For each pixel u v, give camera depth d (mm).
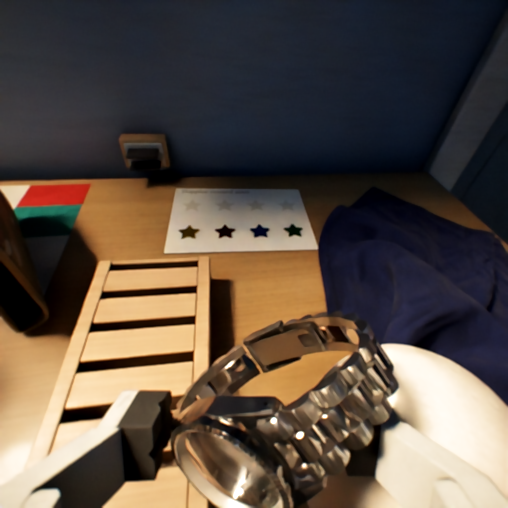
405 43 312
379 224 288
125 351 166
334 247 287
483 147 1262
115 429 75
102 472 72
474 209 1327
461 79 353
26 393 173
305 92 327
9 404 168
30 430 160
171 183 341
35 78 270
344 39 297
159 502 122
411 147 410
